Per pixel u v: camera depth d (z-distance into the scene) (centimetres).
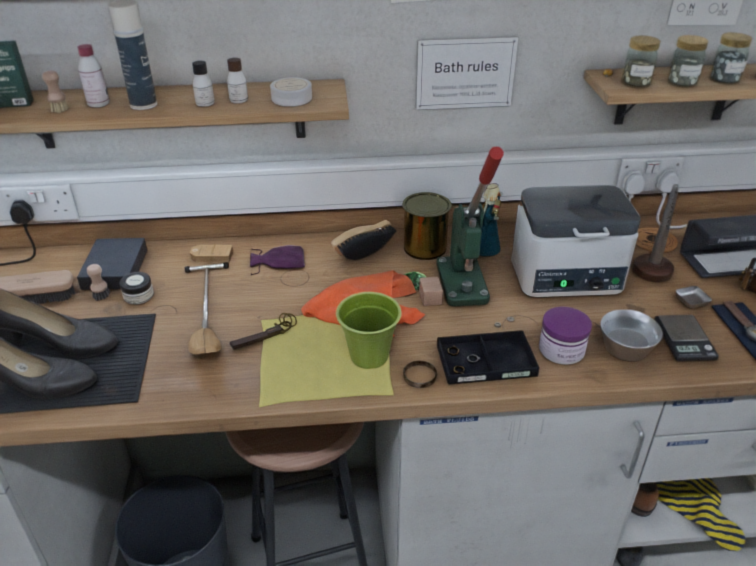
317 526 210.2
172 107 139.8
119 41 131.1
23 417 124.4
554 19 148.1
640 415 136.2
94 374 129.4
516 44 150.1
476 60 151.4
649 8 148.5
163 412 125.1
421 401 126.8
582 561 164.7
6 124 134.1
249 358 136.2
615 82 148.7
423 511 148.3
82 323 139.0
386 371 132.9
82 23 140.7
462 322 144.3
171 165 160.3
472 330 142.3
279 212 167.7
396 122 158.7
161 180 157.5
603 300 149.8
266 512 164.8
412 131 160.3
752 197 176.3
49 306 149.4
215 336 136.9
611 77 151.0
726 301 149.2
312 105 140.1
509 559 161.6
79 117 136.2
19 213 155.5
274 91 138.8
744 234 151.7
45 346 138.5
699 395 131.2
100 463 188.3
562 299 150.1
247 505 216.2
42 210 158.3
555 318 133.7
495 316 145.8
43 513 150.3
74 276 157.9
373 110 156.6
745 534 168.1
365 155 162.9
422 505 147.1
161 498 189.9
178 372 133.2
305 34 145.6
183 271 159.2
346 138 160.0
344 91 145.8
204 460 219.2
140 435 125.0
